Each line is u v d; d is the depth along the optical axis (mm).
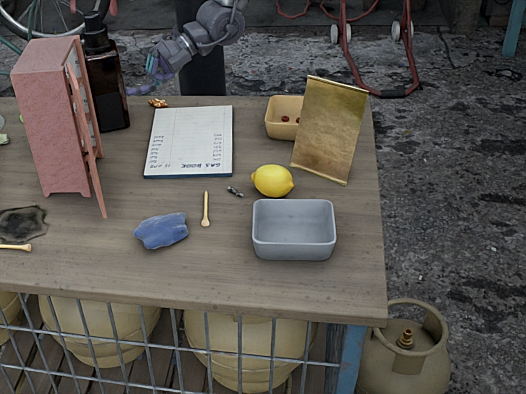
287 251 848
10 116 1319
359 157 1002
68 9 4201
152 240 924
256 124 1127
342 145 943
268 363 1100
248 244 906
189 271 890
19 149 1215
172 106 1226
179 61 938
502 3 2836
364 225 886
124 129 1196
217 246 915
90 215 1025
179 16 1355
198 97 1233
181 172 1049
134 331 1235
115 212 1018
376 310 771
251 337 1091
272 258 866
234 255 895
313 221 906
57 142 998
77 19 4038
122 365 1056
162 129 1156
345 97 919
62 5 4279
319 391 1190
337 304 791
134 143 1155
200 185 1028
